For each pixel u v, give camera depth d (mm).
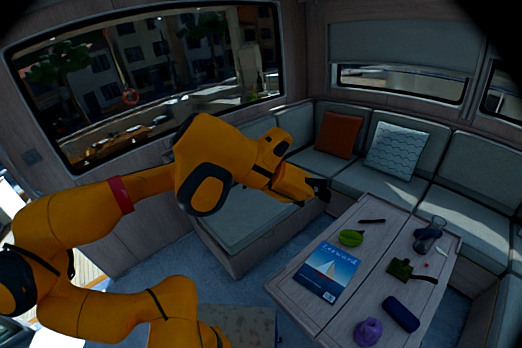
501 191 883
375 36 1161
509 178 813
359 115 1546
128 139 2508
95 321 315
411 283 713
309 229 1716
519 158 725
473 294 897
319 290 776
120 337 337
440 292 649
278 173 370
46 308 288
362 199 1154
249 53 2319
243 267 1355
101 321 319
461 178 1090
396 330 598
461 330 854
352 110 1575
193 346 369
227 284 1434
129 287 1524
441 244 810
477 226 903
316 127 1971
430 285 683
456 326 881
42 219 251
